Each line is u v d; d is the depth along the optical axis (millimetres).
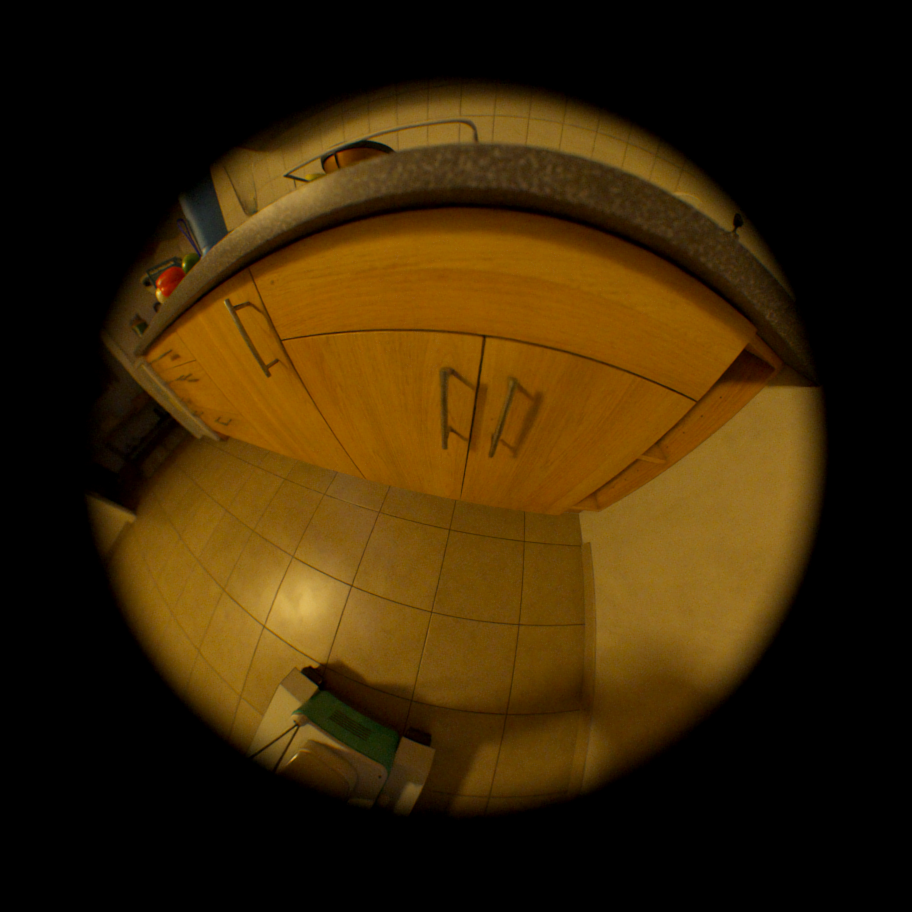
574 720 235
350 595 526
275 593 469
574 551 654
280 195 248
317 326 224
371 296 187
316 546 625
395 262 153
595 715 209
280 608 438
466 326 205
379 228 123
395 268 158
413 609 521
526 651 425
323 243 131
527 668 385
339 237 127
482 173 64
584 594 534
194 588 353
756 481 125
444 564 633
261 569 513
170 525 480
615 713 170
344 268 158
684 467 300
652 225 56
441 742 222
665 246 66
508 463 416
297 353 269
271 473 827
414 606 528
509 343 211
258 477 800
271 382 342
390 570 605
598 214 70
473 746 213
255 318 209
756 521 111
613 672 261
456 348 232
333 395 346
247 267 138
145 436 785
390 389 310
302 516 700
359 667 368
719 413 204
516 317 184
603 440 298
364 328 224
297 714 148
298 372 306
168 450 833
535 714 273
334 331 230
